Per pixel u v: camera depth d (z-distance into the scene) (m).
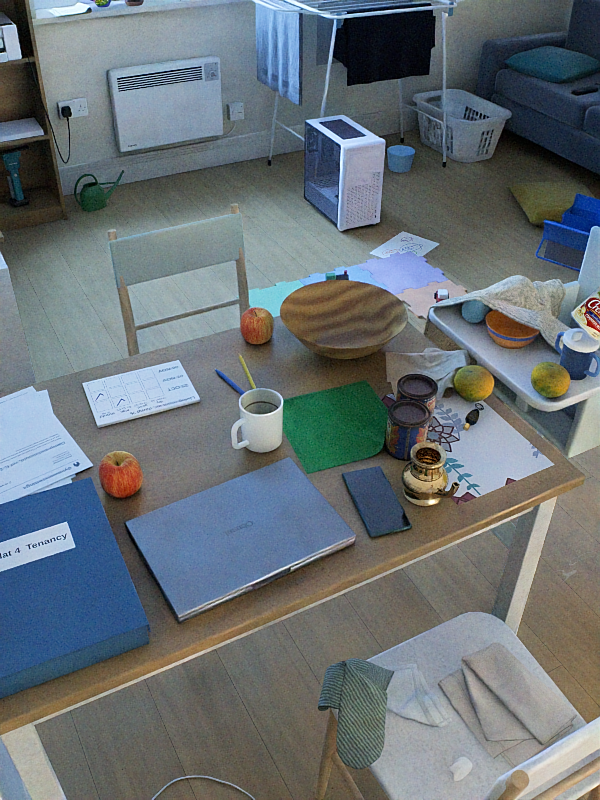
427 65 3.996
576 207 3.658
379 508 1.333
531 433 1.507
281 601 1.192
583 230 3.467
